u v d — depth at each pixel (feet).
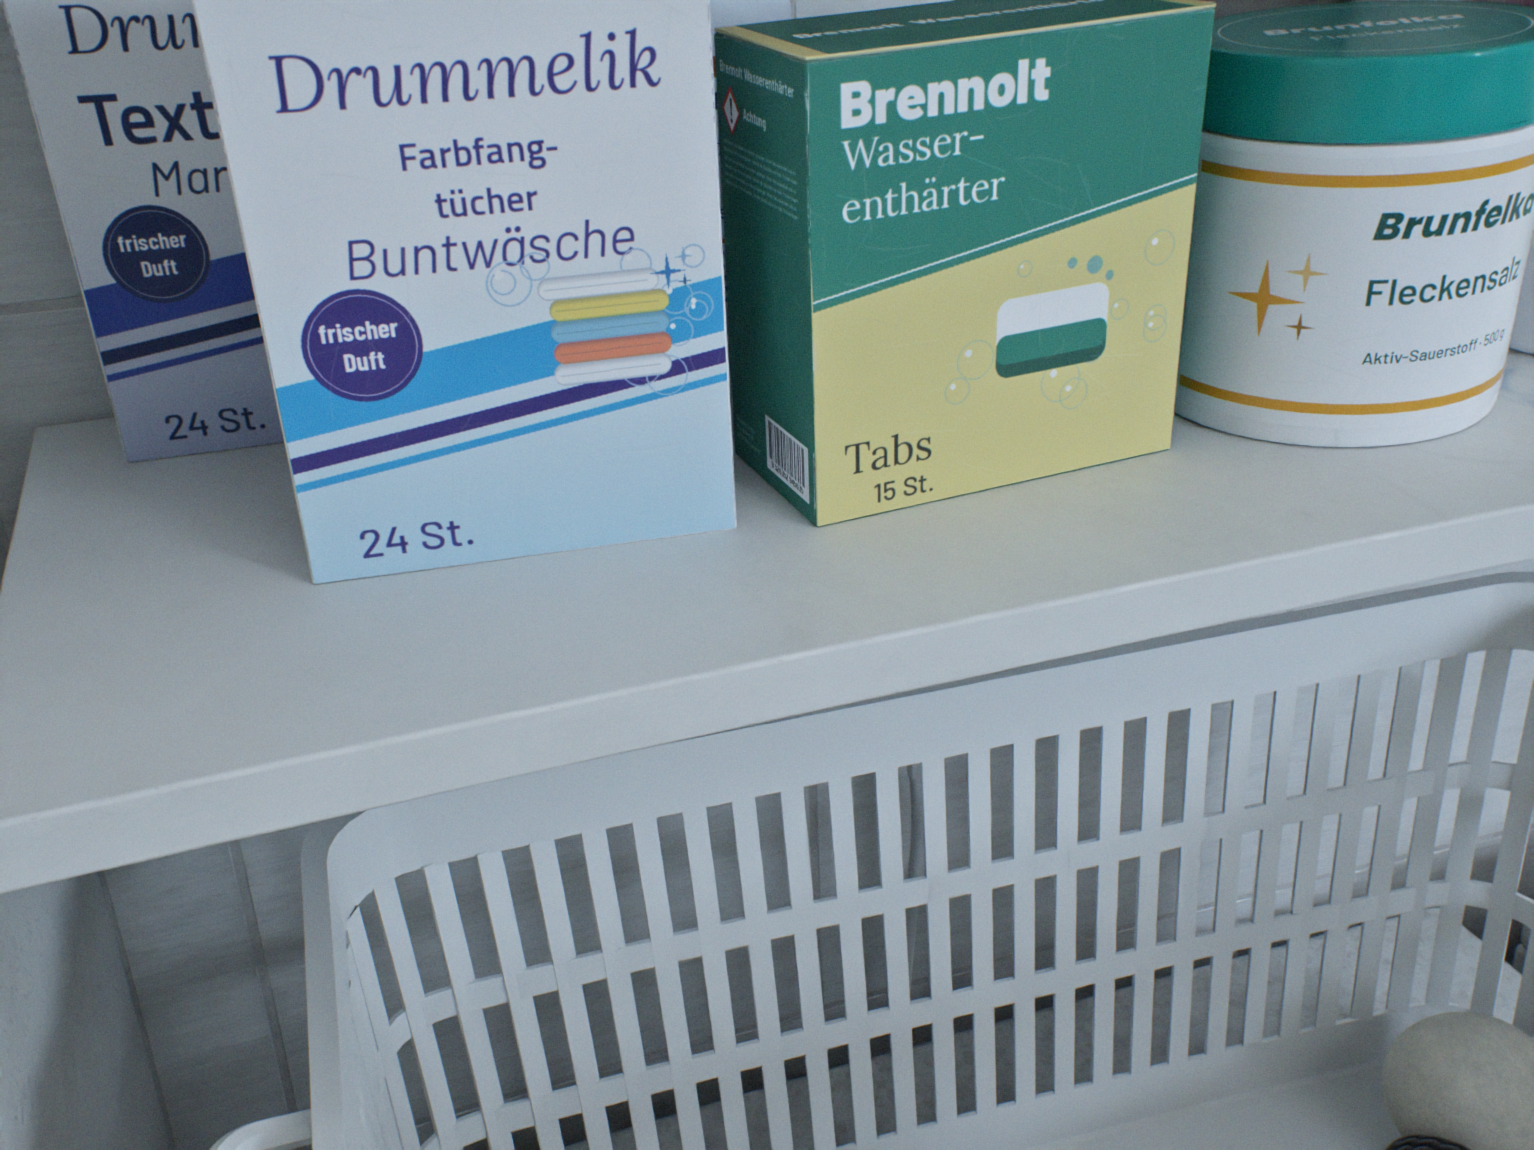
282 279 1.254
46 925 1.672
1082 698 1.978
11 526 1.806
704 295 1.334
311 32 1.181
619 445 1.377
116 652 1.282
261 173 1.216
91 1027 1.818
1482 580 2.105
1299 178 1.443
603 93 1.244
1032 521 1.426
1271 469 1.504
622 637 1.264
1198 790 2.090
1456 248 1.452
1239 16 1.637
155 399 1.628
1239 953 2.800
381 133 1.221
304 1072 2.259
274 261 1.247
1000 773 2.447
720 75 1.421
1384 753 2.699
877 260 1.343
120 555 1.448
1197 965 2.779
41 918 1.654
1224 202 1.503
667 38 1.236
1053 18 1.353
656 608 1.307
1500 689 2.151
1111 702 1.994
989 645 1.283
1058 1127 2.255
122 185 1.534
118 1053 1.958
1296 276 1.479
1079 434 1.506
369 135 1.220
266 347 1.276
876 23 1.387
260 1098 2.253
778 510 1.473
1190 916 2.173
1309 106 1.416
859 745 1.910
